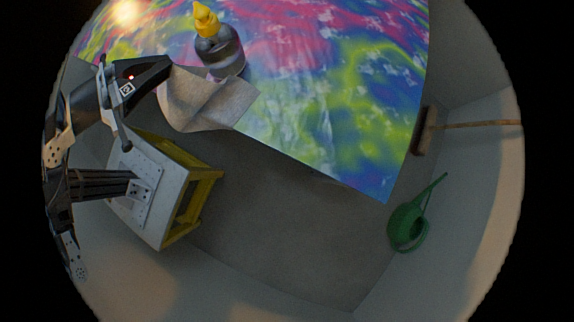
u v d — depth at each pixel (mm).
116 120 160
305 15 347
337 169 337
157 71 200
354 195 1102
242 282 988
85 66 775
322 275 1086
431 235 859
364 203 1101
